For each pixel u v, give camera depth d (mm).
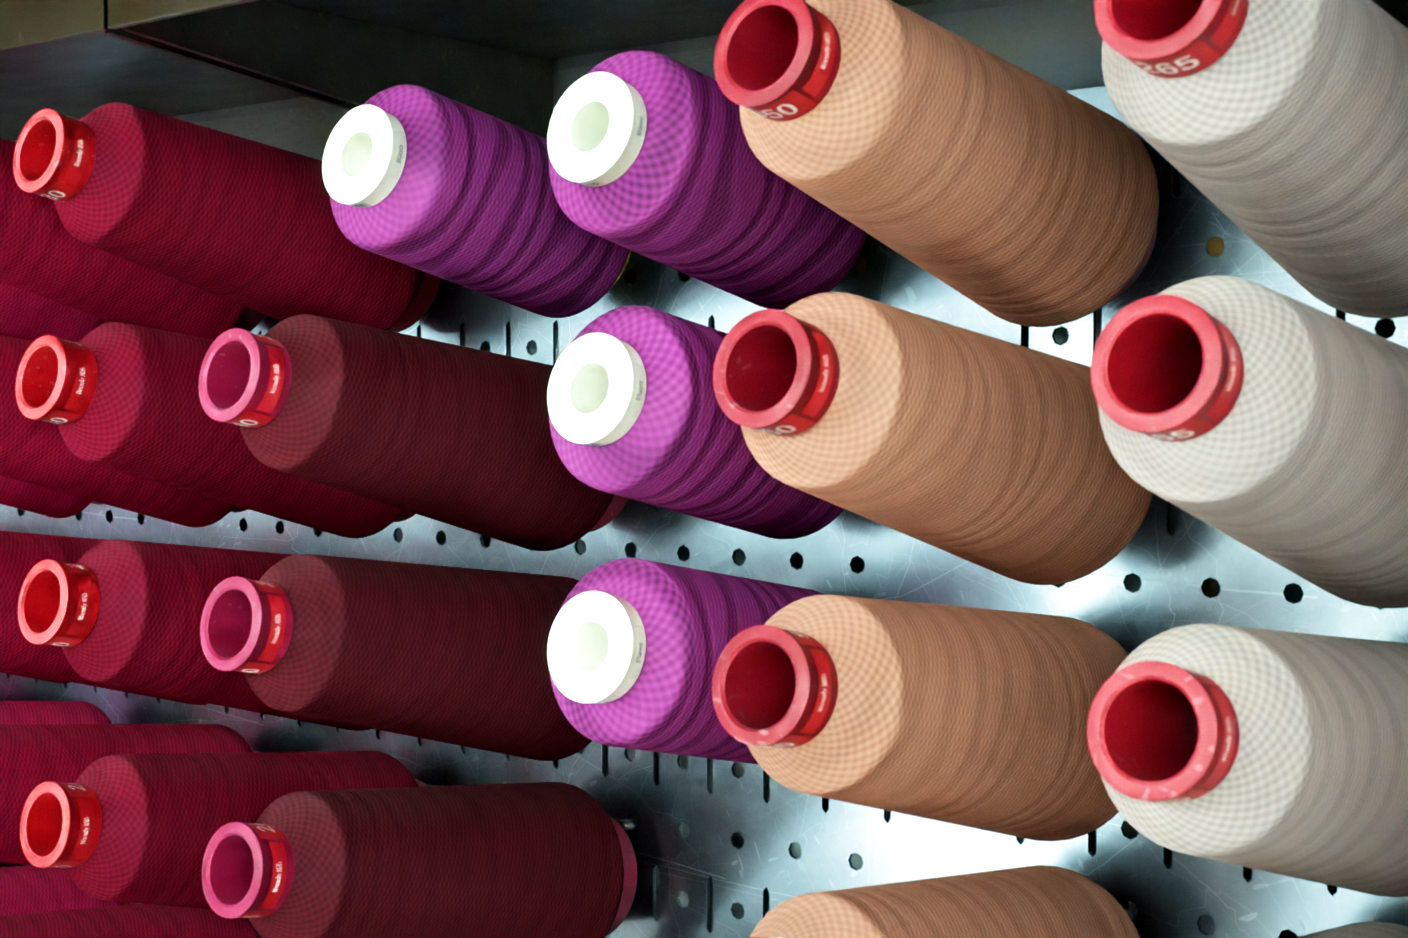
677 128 554
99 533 927
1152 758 424
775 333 469
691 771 700
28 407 649
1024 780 514
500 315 755
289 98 858
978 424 486
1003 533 519
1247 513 419
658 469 560
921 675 473
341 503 726
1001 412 494
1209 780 396
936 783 489
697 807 699
